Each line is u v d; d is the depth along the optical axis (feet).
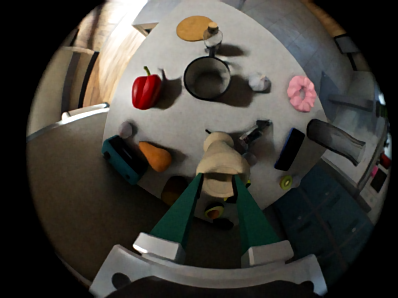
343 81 1.629
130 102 0.784
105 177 0.946
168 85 0.738
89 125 1.101
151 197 1.293
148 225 0.961
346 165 1.575
